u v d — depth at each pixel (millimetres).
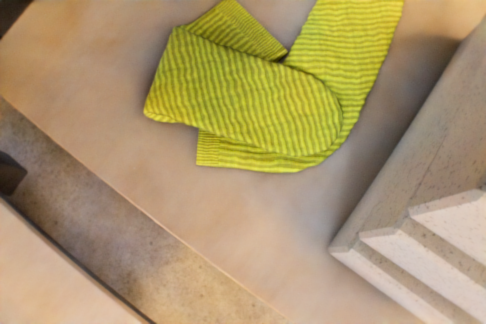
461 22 409
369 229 273
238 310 596
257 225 376
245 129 379
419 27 407
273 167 378
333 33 398
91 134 388
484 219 165
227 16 402
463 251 220
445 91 304
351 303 366
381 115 392
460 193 166
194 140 387
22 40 403
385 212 262
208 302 597
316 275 369
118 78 396
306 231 375
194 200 379
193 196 380
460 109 230
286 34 404
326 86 388
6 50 401
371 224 276
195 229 375
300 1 410
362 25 401
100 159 384
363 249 298
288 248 373
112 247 608
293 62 392
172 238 611
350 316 364
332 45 394
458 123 220
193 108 379
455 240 212
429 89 397
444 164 206
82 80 396
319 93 384
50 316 362
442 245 223
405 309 365
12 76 397
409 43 404
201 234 375
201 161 380
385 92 396
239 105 382
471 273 221
